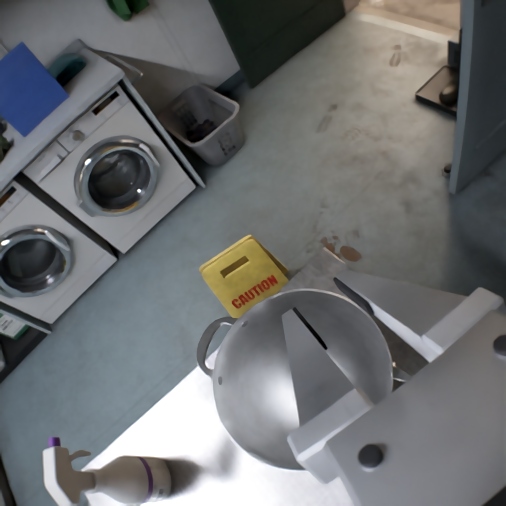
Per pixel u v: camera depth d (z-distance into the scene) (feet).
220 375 1.579
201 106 8.090
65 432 5.692
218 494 1.837
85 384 6.036
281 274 4.198
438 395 0.264
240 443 1.381
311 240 5.879
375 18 8.314
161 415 2.187
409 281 4.994
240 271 3.972
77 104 4.817
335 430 0.323
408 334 0.401
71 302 6.990
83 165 5.470
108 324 6.500
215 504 1.813
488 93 4.043
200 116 8.258
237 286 4.076
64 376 6.280
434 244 5.112
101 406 5.714
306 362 0.444
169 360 5.714
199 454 1.988
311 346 0.466
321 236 5.850
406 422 0.262
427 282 4.891
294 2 7.684
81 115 5.112
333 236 5.774
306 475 1.747
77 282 6.819
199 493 1.871
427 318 0.382
